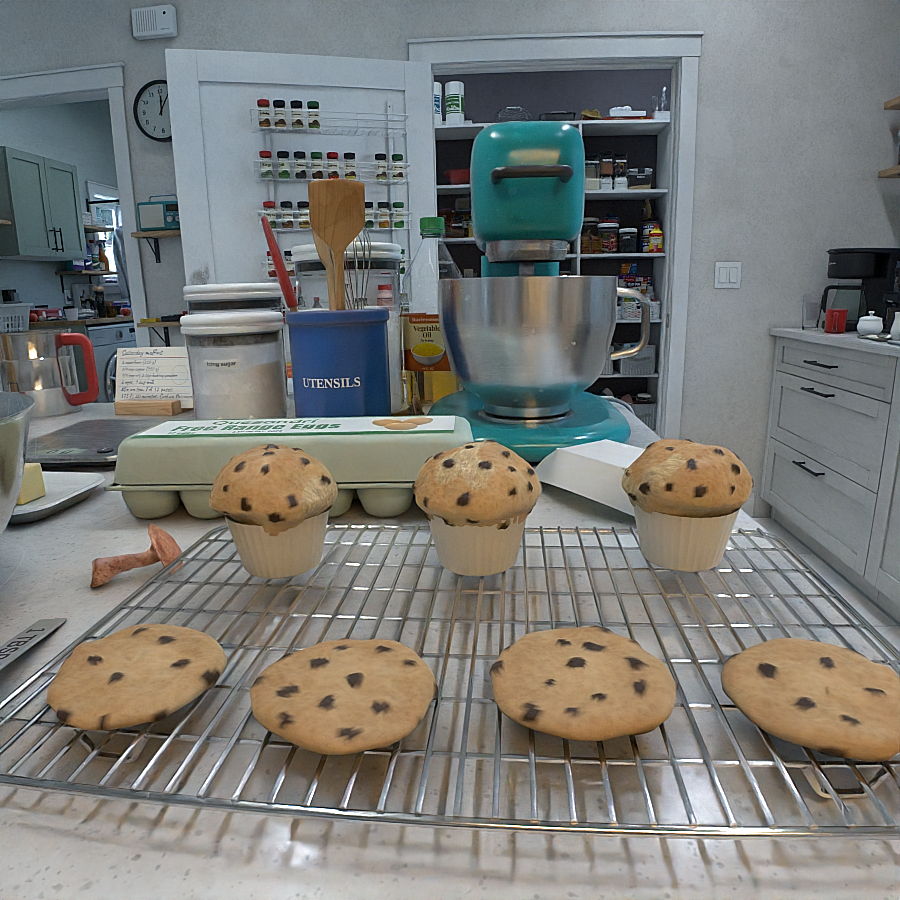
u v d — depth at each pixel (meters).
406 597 0.377
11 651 0.301
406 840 0.206
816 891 0.179
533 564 0.418
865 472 2.089
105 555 0.445
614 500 0.484
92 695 0.242
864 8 2.413
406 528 0.446
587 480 0.506
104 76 2.646
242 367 0.947
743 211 2.651
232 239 2.491
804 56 2.478
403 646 0.279
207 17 2.579
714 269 2.720
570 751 0.246
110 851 0.200
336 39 2.576
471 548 0.351
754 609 0.350
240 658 0.315
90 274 5.072
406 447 0.487
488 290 0.616
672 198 2.688
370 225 2.550
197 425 0.545
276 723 0.226
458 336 0.656
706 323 2.781
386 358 0.750
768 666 0.249
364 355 0.715
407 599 0.374
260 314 0.750
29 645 0.310
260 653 0.288
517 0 2.497
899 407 1.898
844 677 0.240
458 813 0.195
